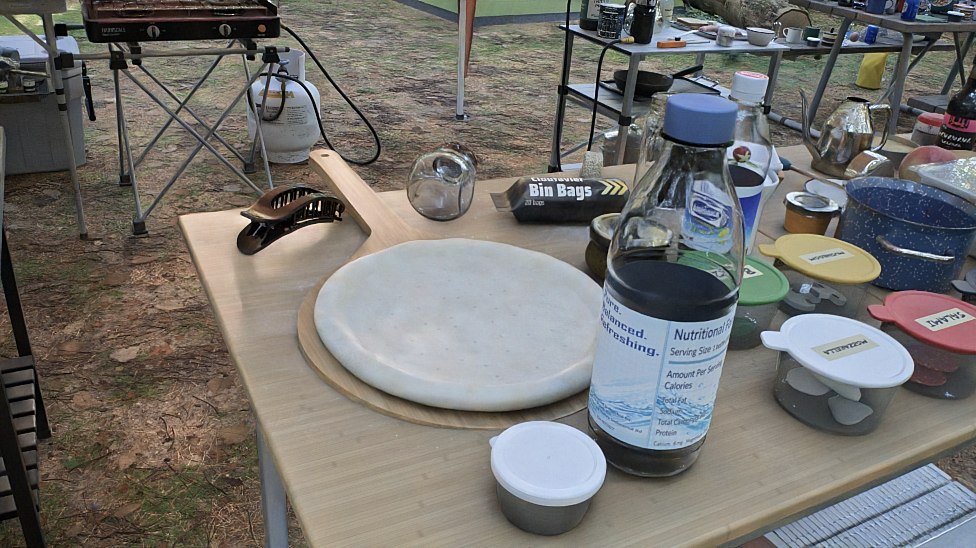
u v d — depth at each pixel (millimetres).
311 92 3363
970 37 4745
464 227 917
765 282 726
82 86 3084
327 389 623
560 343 686
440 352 658
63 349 2089
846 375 594
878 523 1287
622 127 2747
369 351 645
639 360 509
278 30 2677
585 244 902
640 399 520
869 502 1352
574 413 620
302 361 654
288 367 645
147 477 1701
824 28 8170
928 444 620
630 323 503
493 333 691
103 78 4404
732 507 540
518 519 502
